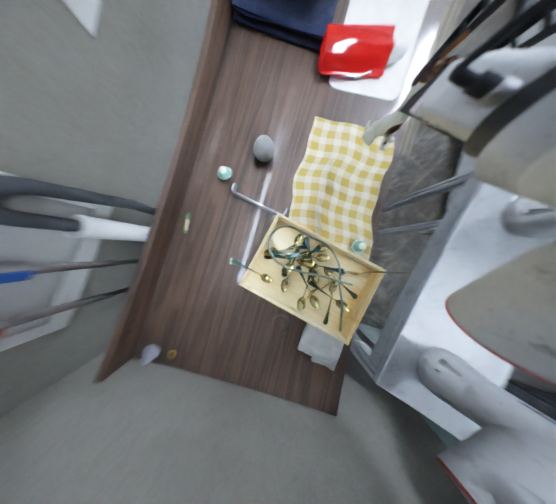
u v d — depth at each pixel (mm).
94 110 250
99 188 277
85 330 325
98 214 277
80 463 232
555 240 85
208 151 399
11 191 178
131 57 281
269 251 238
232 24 415
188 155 367
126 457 241
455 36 198
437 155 1432
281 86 408
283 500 241
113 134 277
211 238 389
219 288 383
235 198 394
